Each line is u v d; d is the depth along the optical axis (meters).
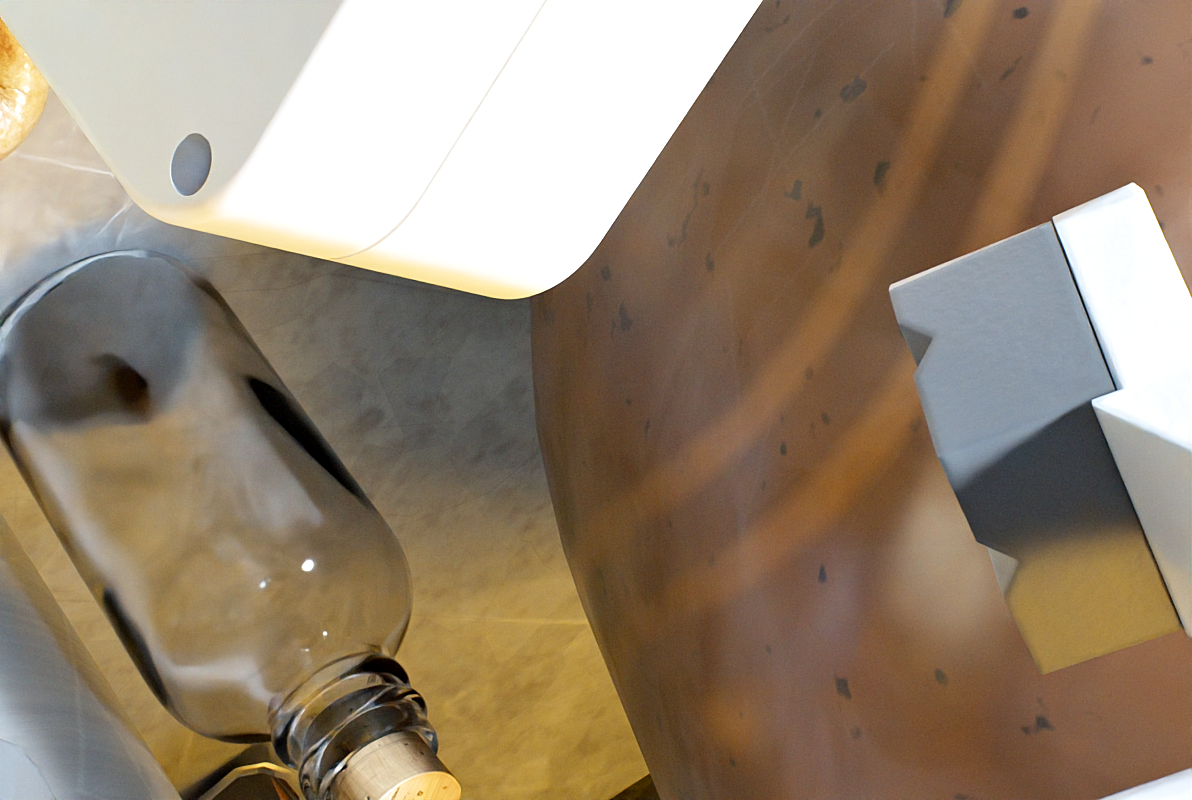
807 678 0.276
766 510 0.281
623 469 0.315
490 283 0.232
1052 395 0.124
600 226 0.231
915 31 0.278
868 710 0.269
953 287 0.133
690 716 0.303
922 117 0.272
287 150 0.203
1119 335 0.125
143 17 0.215
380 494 0.445
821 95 0.286
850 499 0.269
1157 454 0.120
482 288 0.233
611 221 0.231
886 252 0.270
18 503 0.396
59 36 0.223
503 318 0.432
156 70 0.213
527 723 0.521
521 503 0.470
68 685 0.339
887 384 0.266
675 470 0.301
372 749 0.322
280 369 0.409
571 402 0.332
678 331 0.301
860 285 0.272
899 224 0.270
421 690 0.492
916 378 0.129
